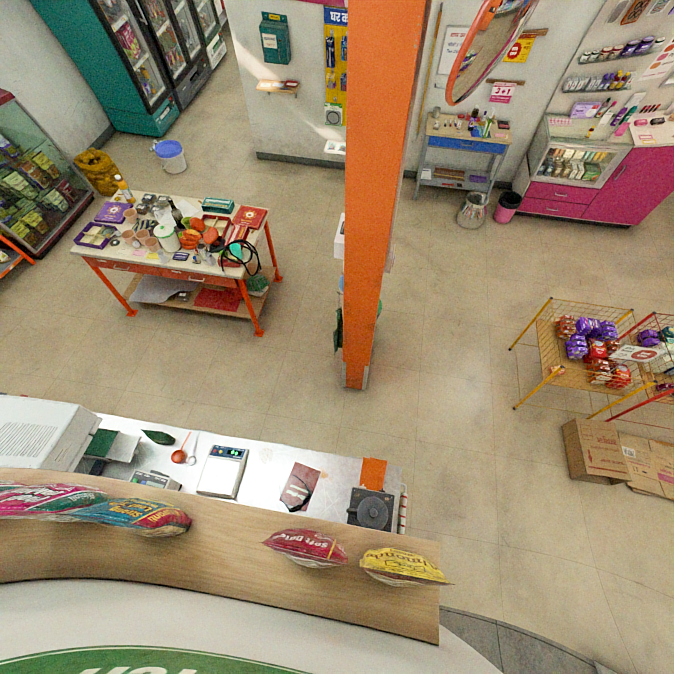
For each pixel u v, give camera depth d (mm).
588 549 2501
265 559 913
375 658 601
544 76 3497
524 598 2349
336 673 487
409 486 2678
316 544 753
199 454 1934
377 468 1910
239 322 3399
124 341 3268
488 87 3626
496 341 3348
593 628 2315
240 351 3237
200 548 922
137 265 2722
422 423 2926
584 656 2259
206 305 3239
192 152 4776
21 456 1501
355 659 567
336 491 1852
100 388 3029
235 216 2896
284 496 1824
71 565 909
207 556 914
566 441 2839
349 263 1780
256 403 2985
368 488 1859
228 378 3098
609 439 2678
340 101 3951
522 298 3616
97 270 2911
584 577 2423
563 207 4003
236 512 967
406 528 2535
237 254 2640
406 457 2784
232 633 569
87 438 1691
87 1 3940
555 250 3973
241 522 955
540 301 3601
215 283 2747
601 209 3949
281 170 4614
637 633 2333
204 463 1911
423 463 2765
